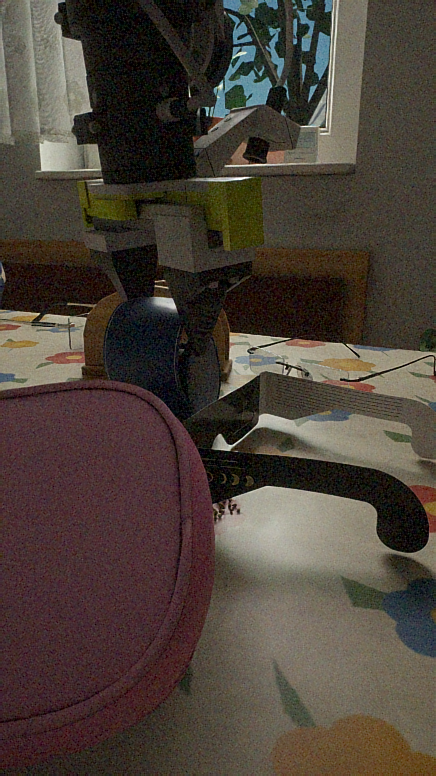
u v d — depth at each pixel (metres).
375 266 1.082
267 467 0.253
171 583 0.134
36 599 0.132
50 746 0.121
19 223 1.414
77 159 1.454
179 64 0.300
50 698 0.120
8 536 0.143
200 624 0.139
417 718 0.162
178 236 0.288
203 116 0.331
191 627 0.134
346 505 0.284
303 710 0.164
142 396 0.173
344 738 0.155
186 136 0.313
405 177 1.020
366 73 1.002
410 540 0.239
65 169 1.418
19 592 0.133
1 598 0.132
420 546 0.238
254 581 0.223
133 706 0.124
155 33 0.284
